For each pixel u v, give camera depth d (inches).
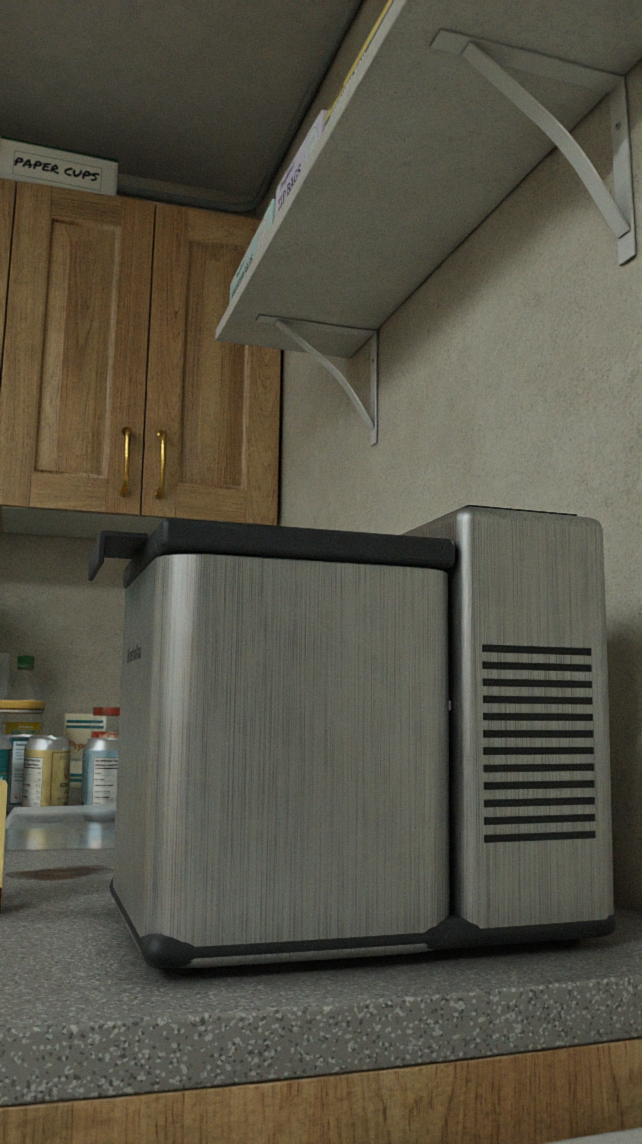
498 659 26.21
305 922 23.50
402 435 54.52
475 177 41.95
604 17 31.81
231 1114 20.04
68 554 85.50
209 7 69.64
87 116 83.07
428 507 50.39
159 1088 19.67
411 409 53.45
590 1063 22.78
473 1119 21.67
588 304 36.70
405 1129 21.14
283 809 23.75
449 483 48.04
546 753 26.22
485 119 37.73
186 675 23.57
